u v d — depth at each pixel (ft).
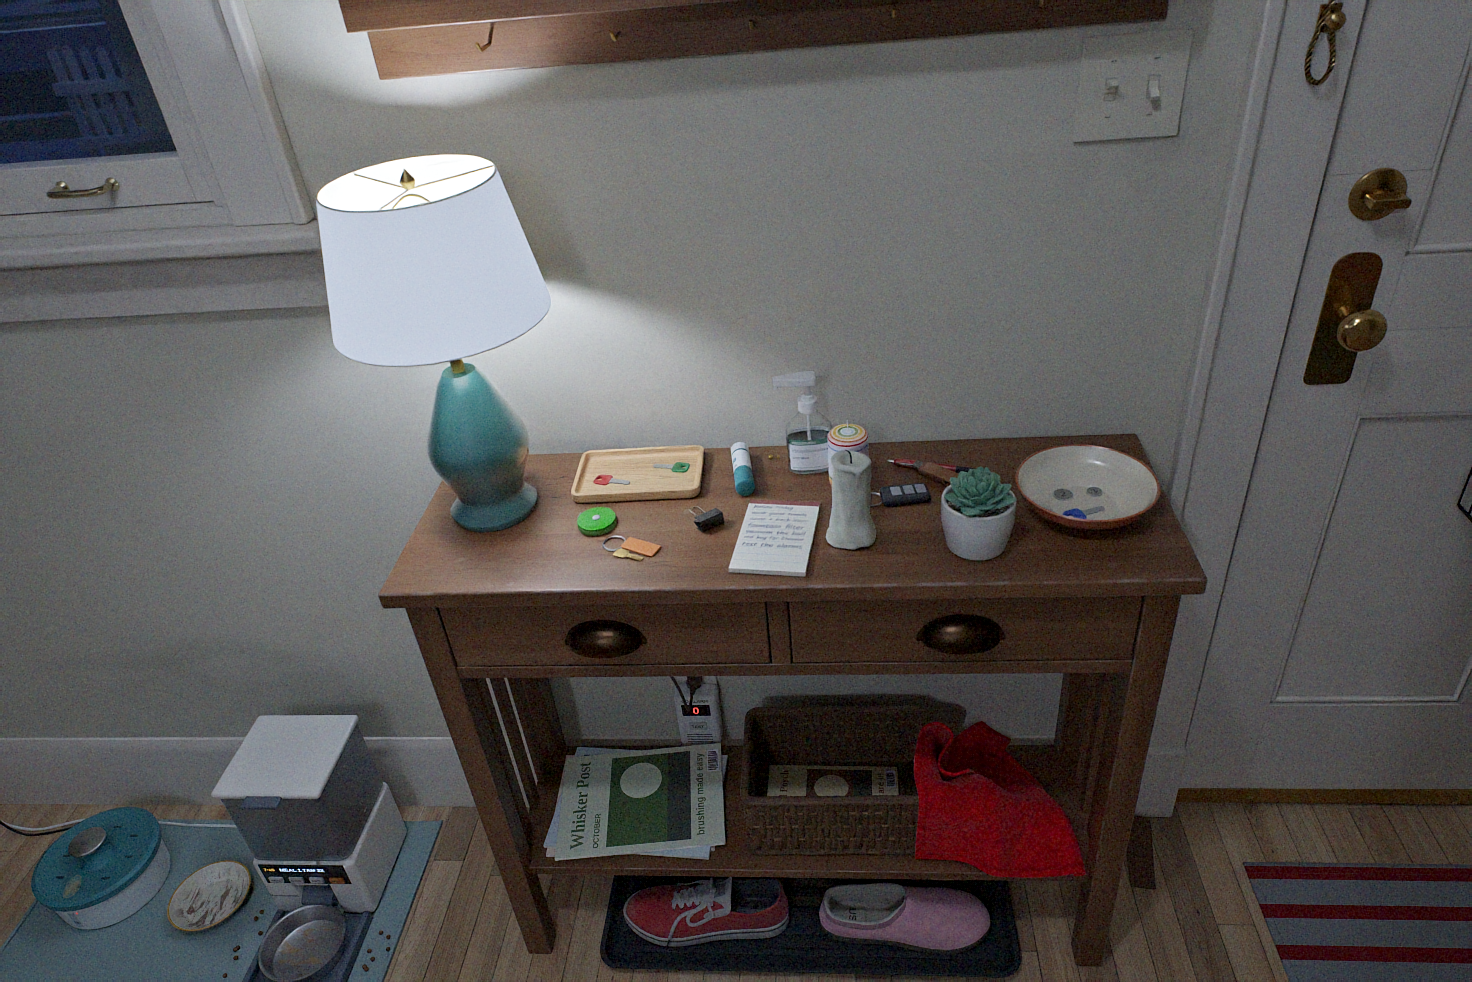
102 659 5.845
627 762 5.527
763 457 4.487
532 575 3.923
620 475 4.437
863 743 5.376
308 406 4.734
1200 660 5.143
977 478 3.706
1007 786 5.174
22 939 5.772
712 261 4.172
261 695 5.920
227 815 6.410
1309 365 4.224
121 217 4.259
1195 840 5.653
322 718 5.540
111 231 4.299
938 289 4.167
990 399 4.441
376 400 4.686
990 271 4.106
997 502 3.665
